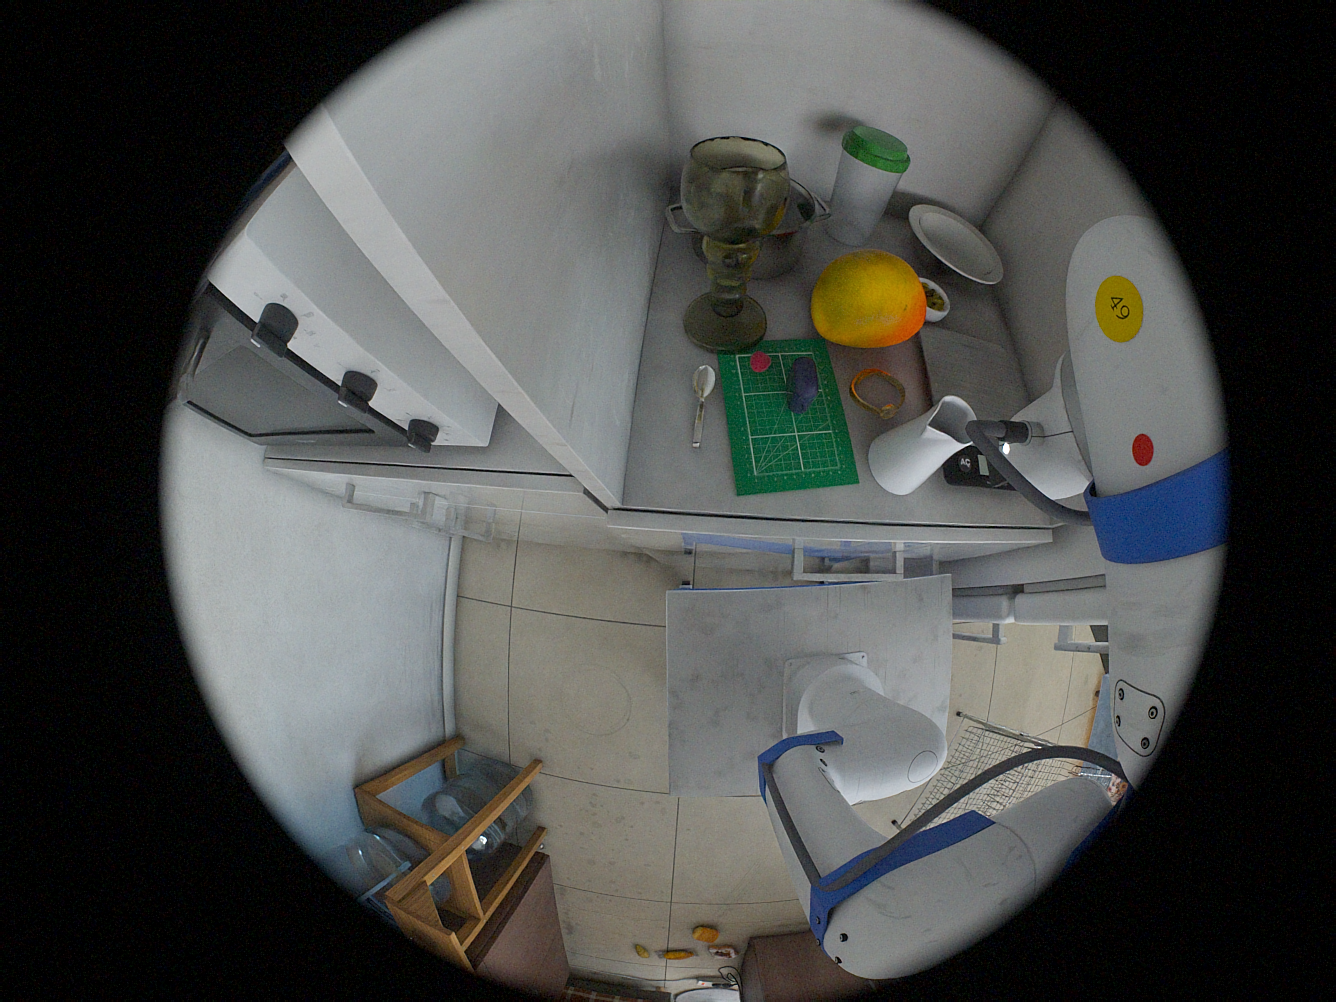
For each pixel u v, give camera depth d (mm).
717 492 392
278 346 131
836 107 335
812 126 378
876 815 970
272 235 78
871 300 343
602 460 301
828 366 426
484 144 80
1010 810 99
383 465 404
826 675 443
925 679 503
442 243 81
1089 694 1008
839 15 179
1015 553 502
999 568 540
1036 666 1082
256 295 101
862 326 363
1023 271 389
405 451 406
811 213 402
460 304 98
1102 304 51
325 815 347
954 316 457
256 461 395
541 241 144
